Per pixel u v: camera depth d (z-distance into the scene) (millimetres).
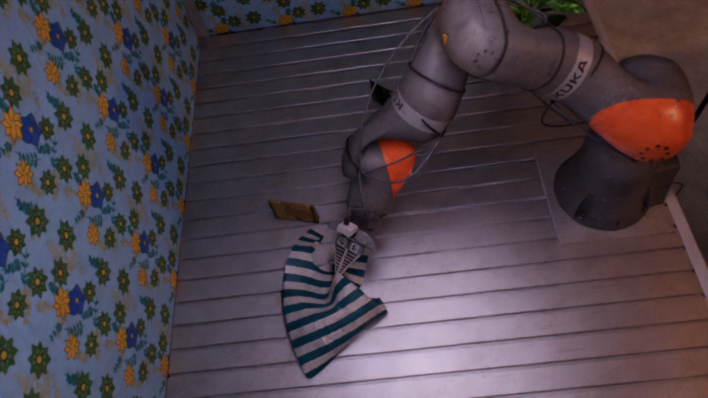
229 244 1546
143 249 1329
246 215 1588
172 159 1577
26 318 889
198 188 1654
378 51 1858
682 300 1330
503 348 1321
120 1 1367
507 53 976
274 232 1550
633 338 1299
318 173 1633
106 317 1127
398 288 1426
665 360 1267
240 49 1931
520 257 1431
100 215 1152
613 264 1394
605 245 1422
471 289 1403
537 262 1421
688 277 1357
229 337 1411
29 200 931
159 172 1476
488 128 1646
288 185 1623
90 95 1170
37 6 1020
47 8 1051
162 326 1382
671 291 1344
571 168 1425
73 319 1014
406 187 1575
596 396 1245
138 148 1368
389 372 1323
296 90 1810
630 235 1418
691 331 1292
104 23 1270
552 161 1553
